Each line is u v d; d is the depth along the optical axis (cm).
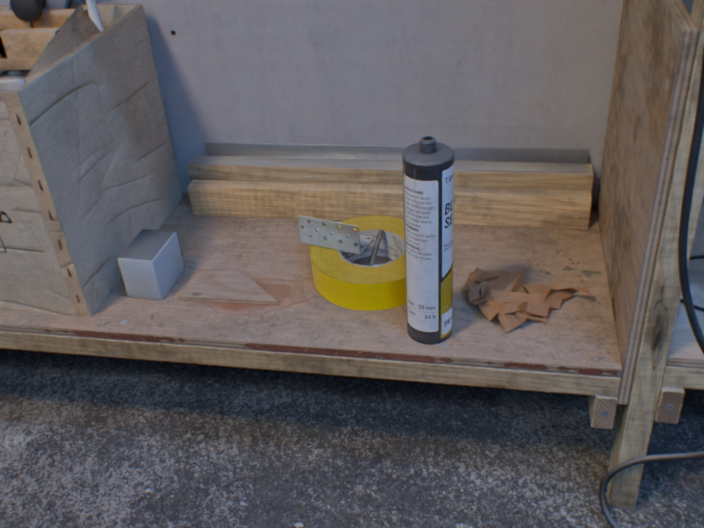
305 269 94.0
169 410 104.7
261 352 83.5
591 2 87.4
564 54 91.3
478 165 99.3
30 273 86.9
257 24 96.5
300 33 96.1
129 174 95.7
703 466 90.5
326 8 93.6
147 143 99.9
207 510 90.3
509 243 95.6
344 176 102.2
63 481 95.6
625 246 77.2
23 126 75.3
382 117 100.4
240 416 102.8
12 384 111.5
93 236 88.3
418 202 71.2
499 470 92.2
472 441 96.3
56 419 104.8
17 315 90.2
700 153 61.5
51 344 89.3
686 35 56.9
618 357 76.9
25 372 113.6
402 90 97.7
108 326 87.2
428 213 71.6
